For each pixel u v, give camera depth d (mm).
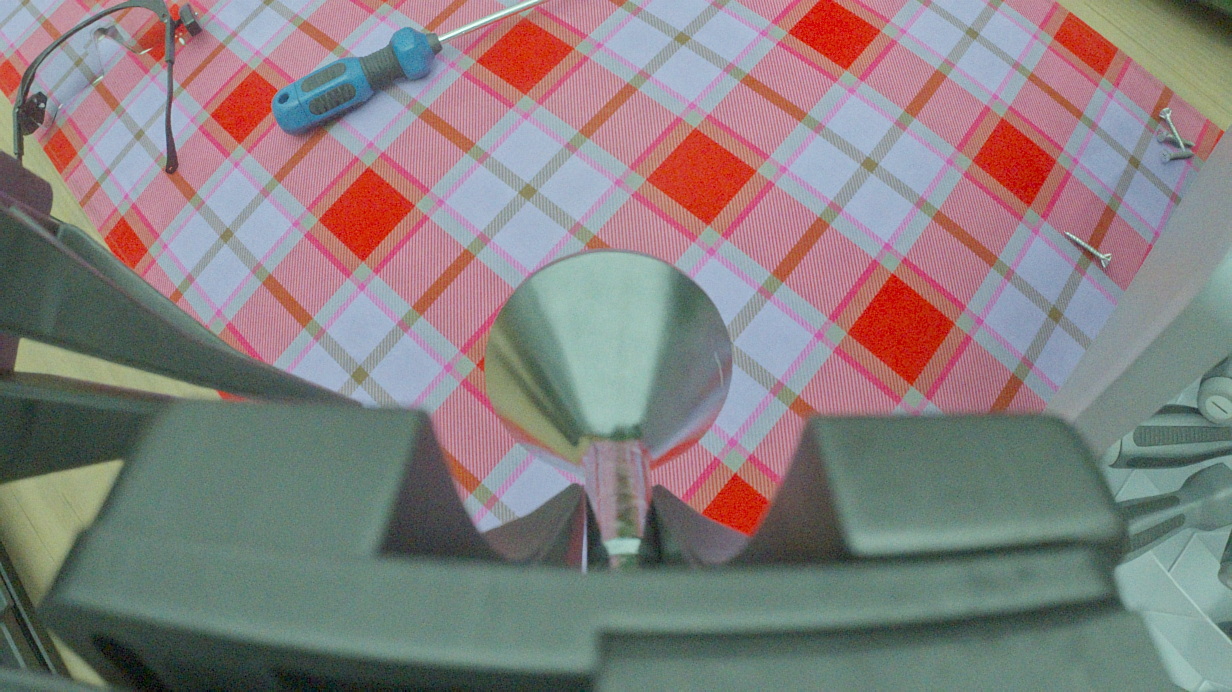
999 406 337
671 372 163
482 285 375
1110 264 349
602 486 132
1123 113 371
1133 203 356
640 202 379
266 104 419
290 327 378
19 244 76
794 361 352
